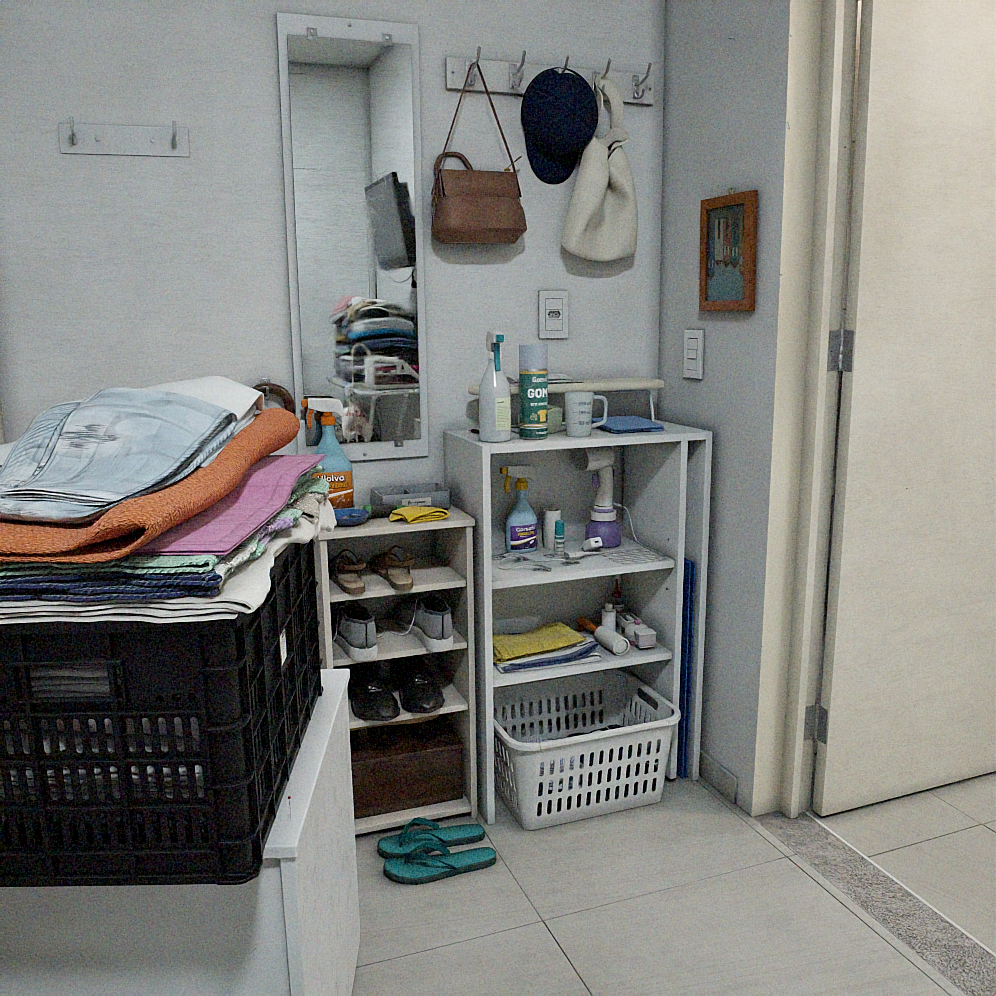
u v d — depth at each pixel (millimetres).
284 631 1240
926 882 1939
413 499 2139
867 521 2066
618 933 1801
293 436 1433
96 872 993
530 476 2317
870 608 2119
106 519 913
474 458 2066
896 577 2129
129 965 1106
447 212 2088
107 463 1074
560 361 2360
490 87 2149
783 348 1990
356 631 2012
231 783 974
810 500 2042
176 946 1103
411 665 2210
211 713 958
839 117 1880
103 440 1102
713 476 2256
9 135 1839
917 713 2240
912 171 1932
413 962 1725
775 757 2203
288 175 2033
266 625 1129
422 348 2215
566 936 1794
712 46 2105
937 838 2101
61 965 1102
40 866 989
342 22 2011
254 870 1010
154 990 1114
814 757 2501
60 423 1133
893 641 2165
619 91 2262
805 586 2081
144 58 1899
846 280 2264
